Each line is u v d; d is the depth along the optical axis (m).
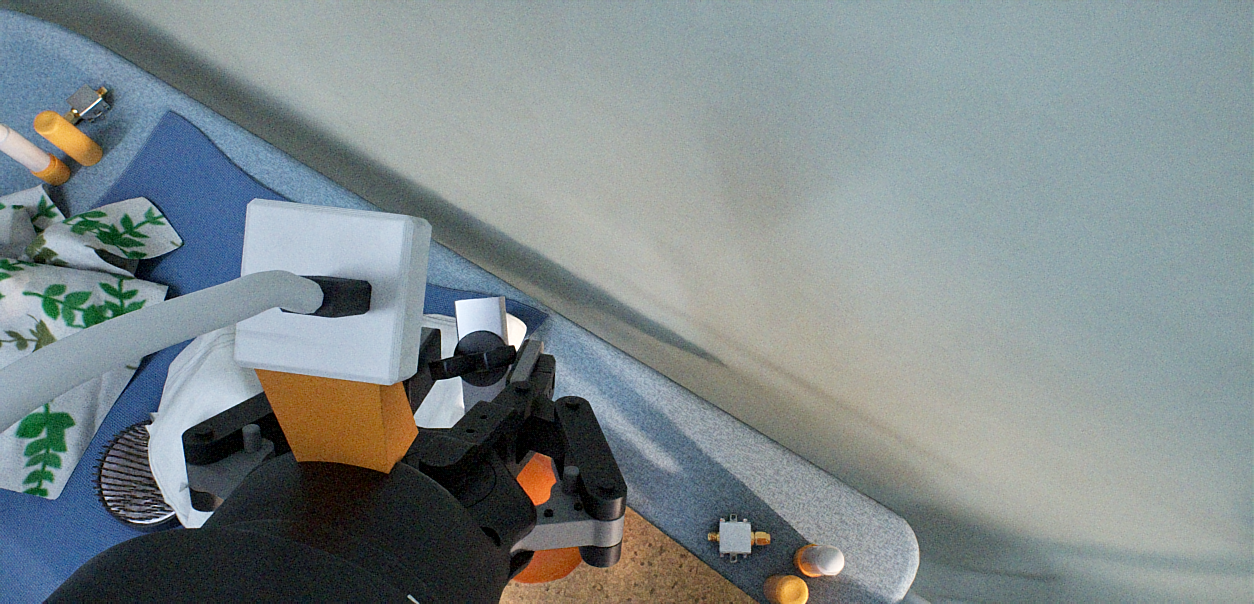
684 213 0.425
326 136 0.702
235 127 0.637
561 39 0.340
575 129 0.409
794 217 0.362
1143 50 0.193
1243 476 0.341
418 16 0.397
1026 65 0.217
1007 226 0.282
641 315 0.642
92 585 0.151
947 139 0.260
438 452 0.243
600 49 0.330
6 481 0.536
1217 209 0.223
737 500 0.549
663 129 0.359
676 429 0.563
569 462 0.266
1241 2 0.171
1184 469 0.364
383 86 0.512
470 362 0.323
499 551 0.222
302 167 0.626
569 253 0.604
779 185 0.345
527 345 0.329
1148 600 0.557
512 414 0.273
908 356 0.425
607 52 0.329
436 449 0.244
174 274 0.602
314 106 0.640
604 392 0.571
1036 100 0.225
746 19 0.264
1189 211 0.229
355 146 0.677
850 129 0.284
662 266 0.515
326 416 0.192
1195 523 0.407
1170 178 0.223
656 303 0.592
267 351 0.181
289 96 0.655
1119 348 0.309
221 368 0.541
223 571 0.150
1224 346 0.273
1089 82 0.210
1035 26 0.205
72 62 0.653
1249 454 0.323
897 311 0.386
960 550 0.733
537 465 0.493
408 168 0.646
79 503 0.559
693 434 0.562
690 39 0.290
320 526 0.183
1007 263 0.301
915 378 0.445
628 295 0.614
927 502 0.654
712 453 0.558
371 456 0.200
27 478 0.545
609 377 0.574
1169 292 0.265
